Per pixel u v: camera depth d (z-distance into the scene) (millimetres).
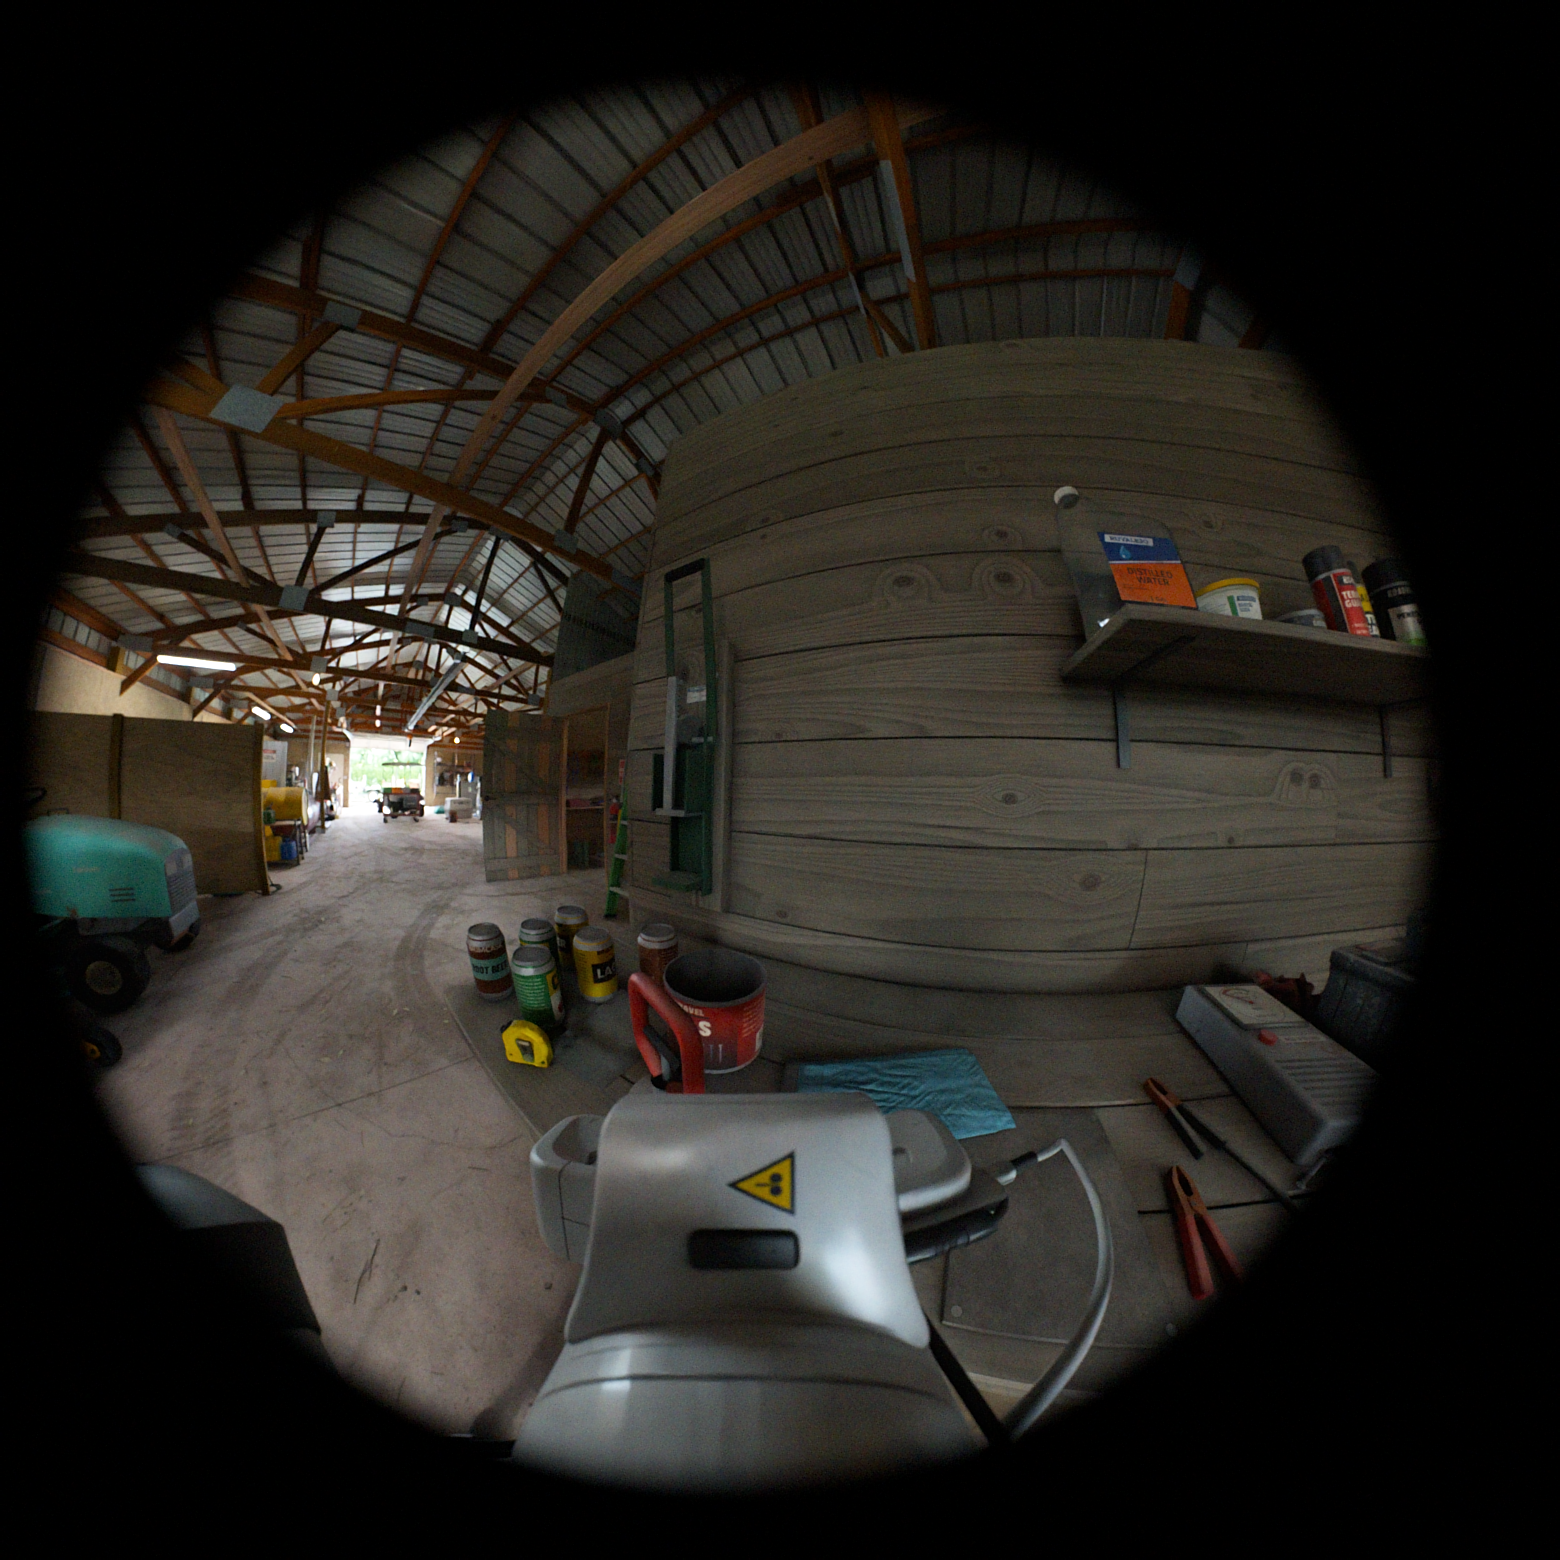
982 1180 50
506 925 2206
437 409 999
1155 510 188
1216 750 190
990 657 437
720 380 1570
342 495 1136
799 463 606
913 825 512
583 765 4501
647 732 827
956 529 443
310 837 2838
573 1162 67
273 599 943
